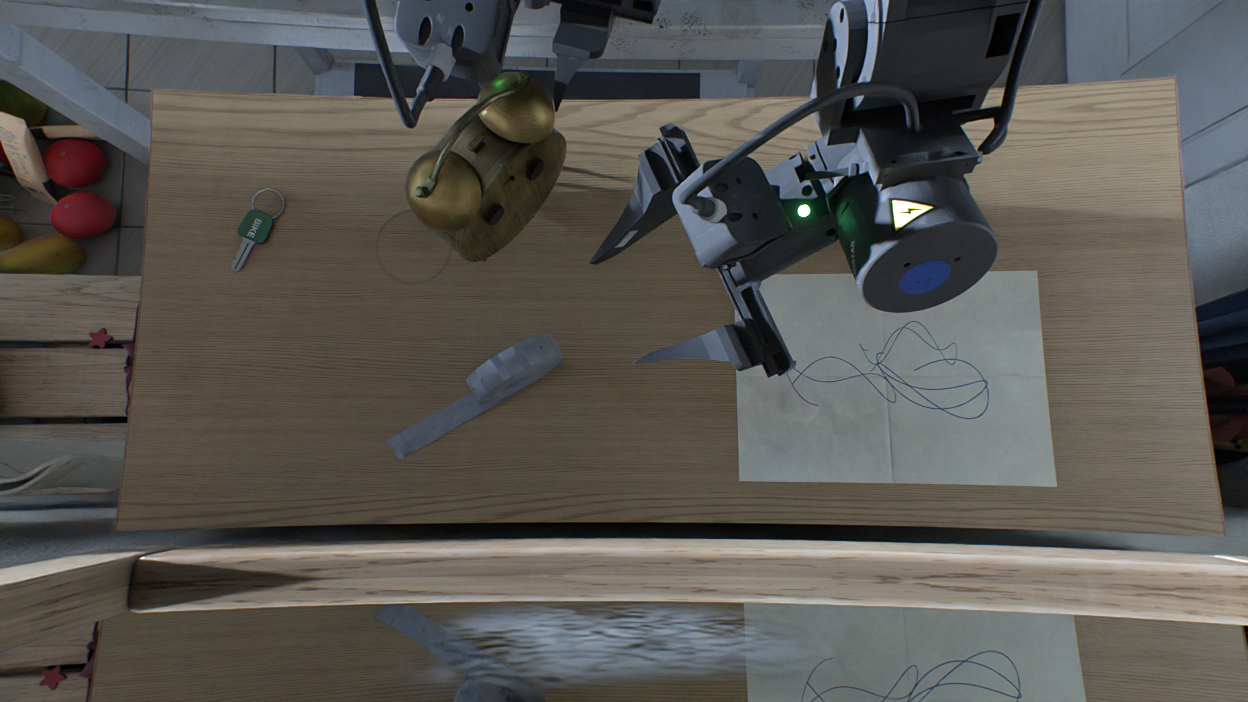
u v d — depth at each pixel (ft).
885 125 1.168
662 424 1.846
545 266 1.907
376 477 1.837
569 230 1.920
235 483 1.840
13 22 2.116
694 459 1.832
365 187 1.942
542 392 1.861
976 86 1.110
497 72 1.165
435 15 1.104
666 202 1.495
